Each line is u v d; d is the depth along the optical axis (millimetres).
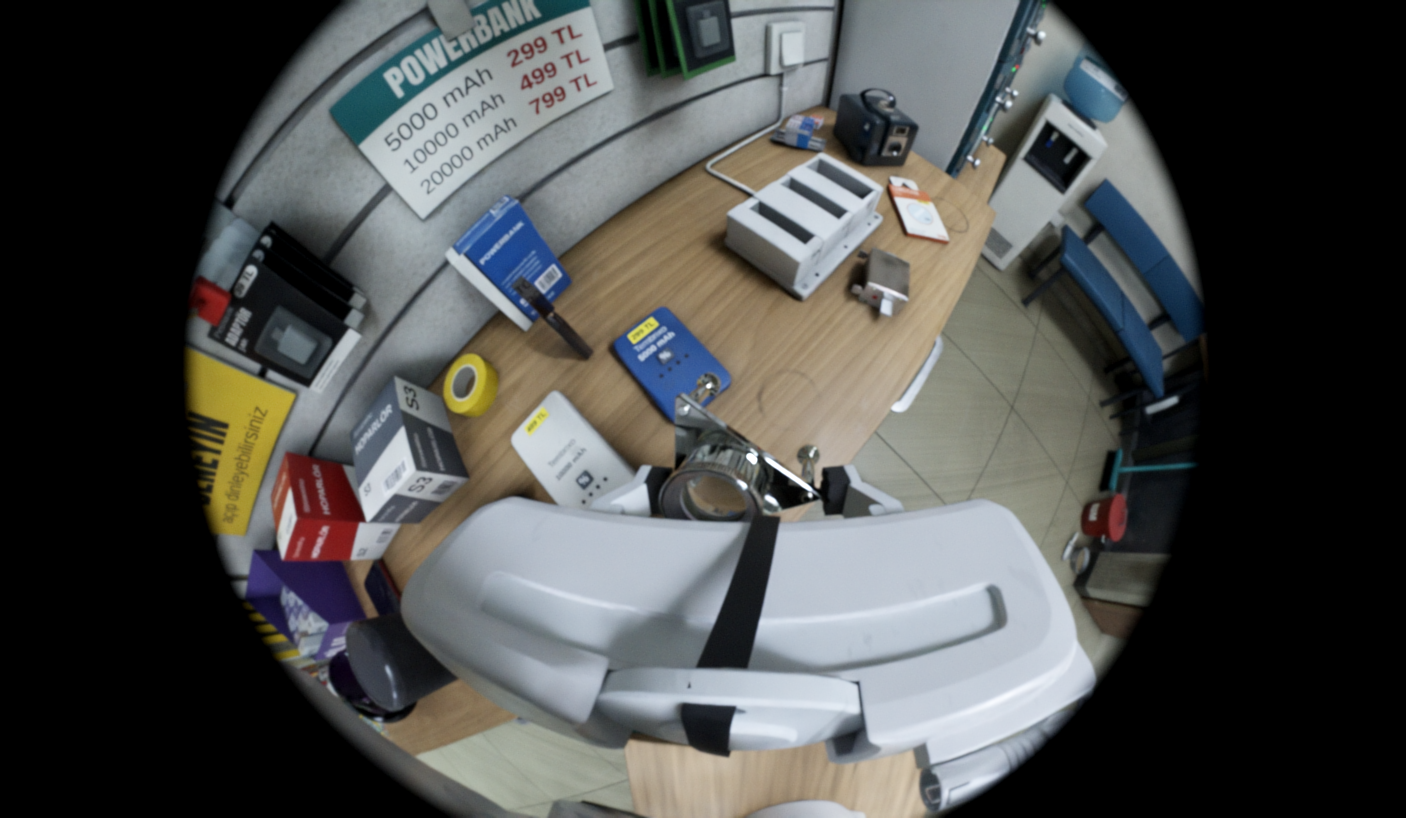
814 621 60
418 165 155
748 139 396
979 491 927
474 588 65
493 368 305
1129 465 654
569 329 250
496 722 164
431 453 233
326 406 192
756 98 350
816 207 280
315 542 142
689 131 334
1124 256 607
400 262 199
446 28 90
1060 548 723
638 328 291
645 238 347
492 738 654
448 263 247
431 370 299
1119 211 500
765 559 75
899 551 72
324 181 100
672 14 155
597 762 640
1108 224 591
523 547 85
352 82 71
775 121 413
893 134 306
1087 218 726
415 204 175
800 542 84
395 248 187
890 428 1073
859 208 277
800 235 284
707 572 78
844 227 283
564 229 324
